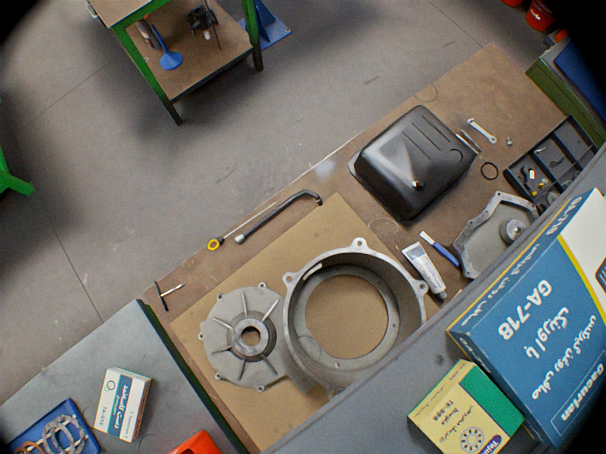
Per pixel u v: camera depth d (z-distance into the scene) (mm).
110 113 1943
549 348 287
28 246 1779
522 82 898
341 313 775
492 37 1964
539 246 329
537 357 286
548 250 308
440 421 293
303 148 1831
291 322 719
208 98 1929
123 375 728
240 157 1835
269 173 1807
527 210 791
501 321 296
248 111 1897
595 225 311
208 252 824
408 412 328
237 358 751
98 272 1727
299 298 774
